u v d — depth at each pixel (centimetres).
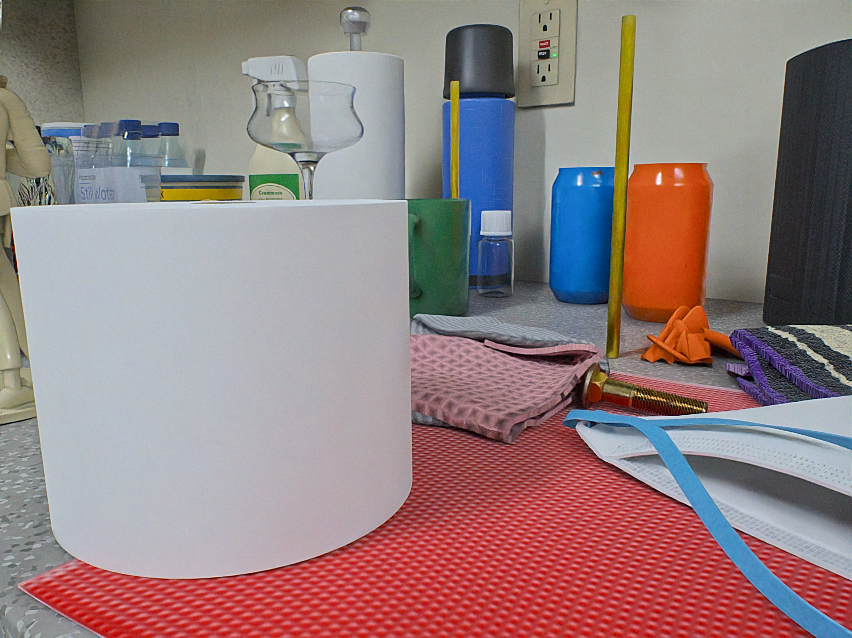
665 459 21.4
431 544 20.1
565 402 31.4
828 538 19.8
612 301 41.2
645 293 52.3
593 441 25.7
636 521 21.4
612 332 41.6
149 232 16.4
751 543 20.0
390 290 20.3
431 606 17.1
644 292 52.4
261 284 17.1
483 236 69.7
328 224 17.9
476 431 28.2
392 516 21.8
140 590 17.8
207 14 111.0
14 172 34.0
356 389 19.3
